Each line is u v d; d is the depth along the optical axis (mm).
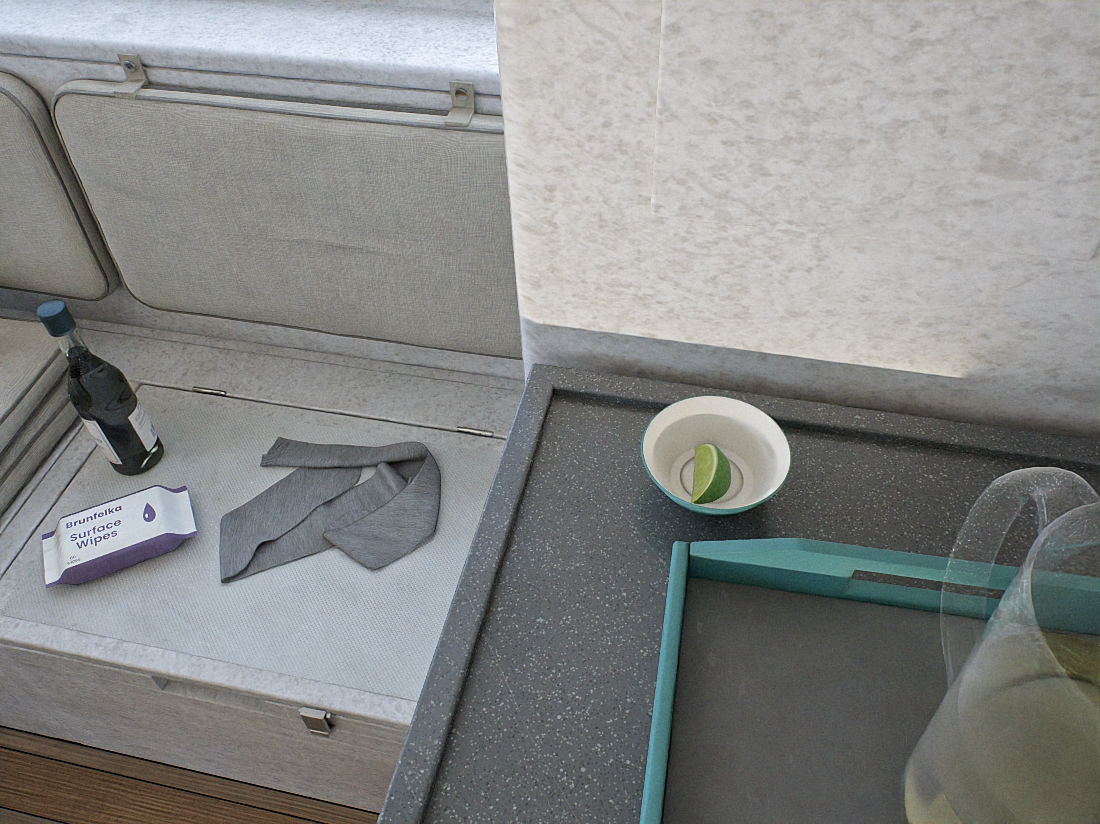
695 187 549
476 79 1039
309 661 1093
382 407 1370
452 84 1044
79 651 1114
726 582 546
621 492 602
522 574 562
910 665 505
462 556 1186
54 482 1293
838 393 657
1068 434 637
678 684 502
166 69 1127
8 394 1257
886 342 613
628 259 610
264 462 1293
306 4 1169
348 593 1155
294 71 1085
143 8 1178
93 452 1331
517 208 604
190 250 1255
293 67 1081
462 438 1324
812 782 464
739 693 497
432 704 498
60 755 1434
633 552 570
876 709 489
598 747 488
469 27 1110
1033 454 602
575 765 482
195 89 1120
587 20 495
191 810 1370
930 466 608
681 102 510
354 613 1135
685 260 600
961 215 523
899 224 536
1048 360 594
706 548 531
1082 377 598
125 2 1192
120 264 1318
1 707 1356
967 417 646
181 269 1289
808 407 635
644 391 651
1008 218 518
